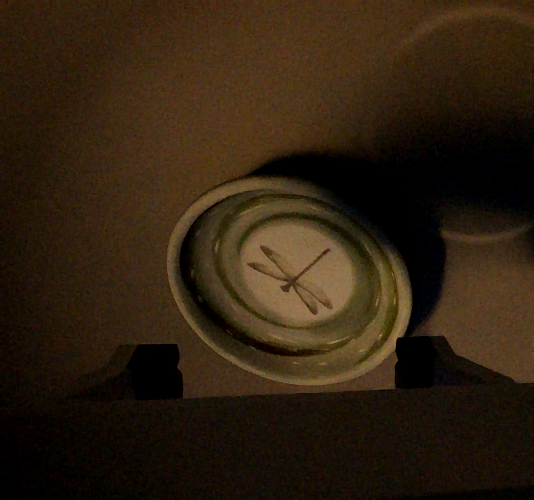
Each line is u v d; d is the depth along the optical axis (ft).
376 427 0.376
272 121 0.694
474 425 0.386
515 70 0.641
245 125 0.699
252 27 0.632
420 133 0.691
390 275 0.756
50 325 0.914
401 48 0.635
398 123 0.685
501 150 0.697
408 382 0.548
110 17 0.636
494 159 0.704
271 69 0.658
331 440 0.361
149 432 0.356
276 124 0.696
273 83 0.667
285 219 0.740
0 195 0.779
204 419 0.372
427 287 0.824
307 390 0.964
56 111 0.704
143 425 0.362
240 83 0.669
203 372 0.955
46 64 0.671
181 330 0.903
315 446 0.354
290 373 0.848
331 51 0.642
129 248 0.817
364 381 0.943
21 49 0.662
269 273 0.794
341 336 0.844
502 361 0.898
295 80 0.663
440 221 0.760
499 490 0.330
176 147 0.722
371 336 0.824
